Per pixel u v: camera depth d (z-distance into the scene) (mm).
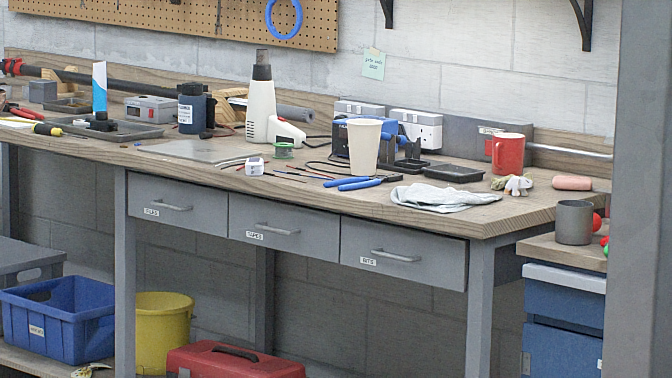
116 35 5350
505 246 3915
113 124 4669
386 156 4293
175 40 5182
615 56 4192
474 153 4419
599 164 4240
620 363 1189
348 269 4852
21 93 5363
